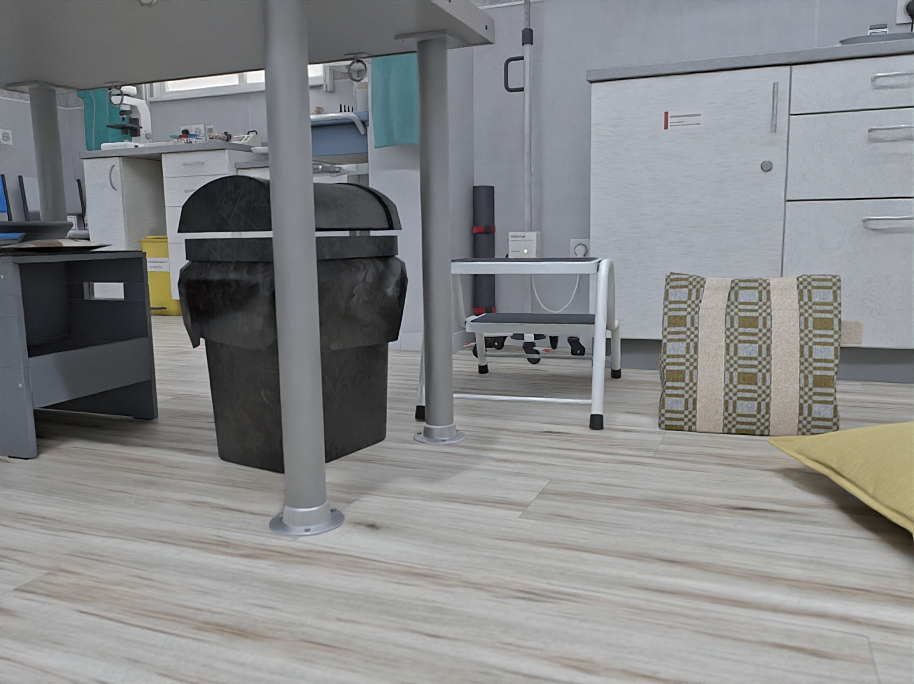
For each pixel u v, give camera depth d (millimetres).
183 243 3936
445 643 791
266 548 1039
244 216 1288
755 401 1550
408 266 2725
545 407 1847
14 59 1592
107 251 1638
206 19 1321
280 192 1037
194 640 805
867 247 2010
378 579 940
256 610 867
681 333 1612
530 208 2538
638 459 1416
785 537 1049
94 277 1778
